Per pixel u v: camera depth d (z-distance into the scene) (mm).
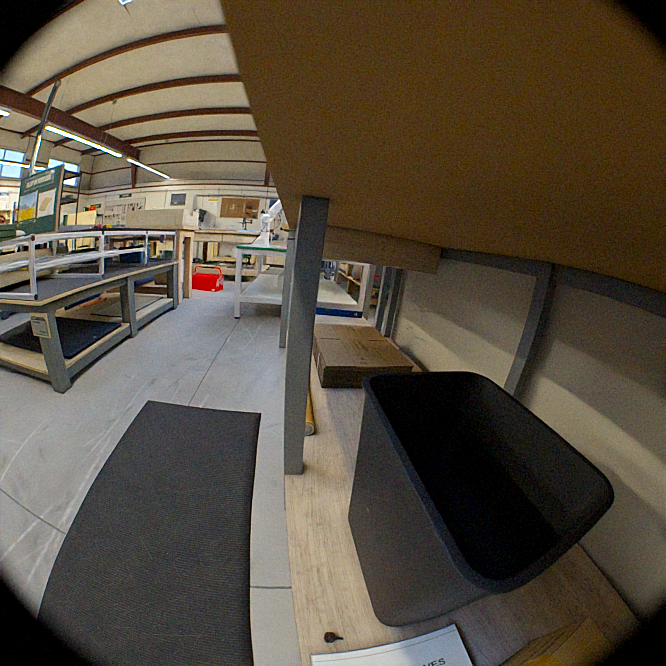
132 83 2137
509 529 287
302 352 492
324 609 263
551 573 261
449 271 1203
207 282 3295
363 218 620
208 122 4612
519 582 92
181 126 4542
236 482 713
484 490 379
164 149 5548
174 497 574
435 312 1318
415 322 1533
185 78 2586
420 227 600
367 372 1080
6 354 601
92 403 806
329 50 62
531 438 316
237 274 2227
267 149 187
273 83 87
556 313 605
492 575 264
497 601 242
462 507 418
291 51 62
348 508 517
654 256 137
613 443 351
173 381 1190
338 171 244
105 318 1486
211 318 2260
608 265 294
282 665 183
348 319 2132
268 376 1452
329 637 197
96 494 436
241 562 443
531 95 57
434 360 1292
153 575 304
